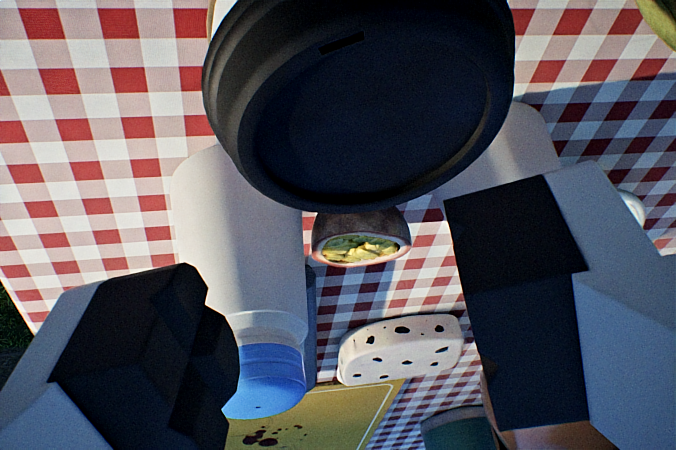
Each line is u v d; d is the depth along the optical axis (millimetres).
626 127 306
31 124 242
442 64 112
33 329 370
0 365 1940
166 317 63
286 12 103
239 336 228
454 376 558
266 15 106
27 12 203
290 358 228
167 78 235
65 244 307
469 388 593
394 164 135
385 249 307
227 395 71
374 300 411
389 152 132
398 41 106
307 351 413
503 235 52
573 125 297
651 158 331
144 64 228
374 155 131
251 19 107
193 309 66
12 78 223
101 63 224
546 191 55
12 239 297
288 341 232
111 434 60
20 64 219
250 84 107
